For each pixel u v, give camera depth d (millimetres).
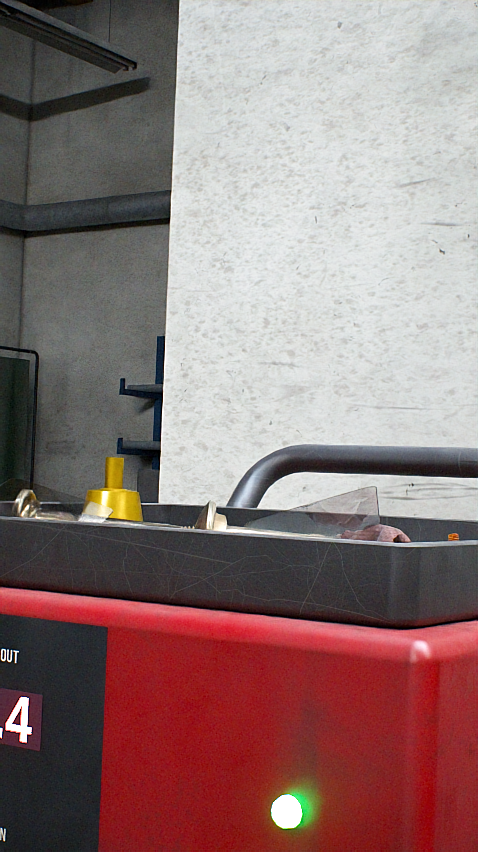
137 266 9550
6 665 635
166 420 1510
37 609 628
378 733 522
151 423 9401
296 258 1423
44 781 618
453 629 555
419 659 516
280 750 547
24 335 10140
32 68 10244
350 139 1393
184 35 1526
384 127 1371
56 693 616
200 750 570
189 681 575
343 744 531
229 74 1486
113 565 628
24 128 10179
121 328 9603
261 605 580
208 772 567
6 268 10036
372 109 1380
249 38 1474
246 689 558
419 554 548
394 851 516
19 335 10159
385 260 1362
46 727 619
